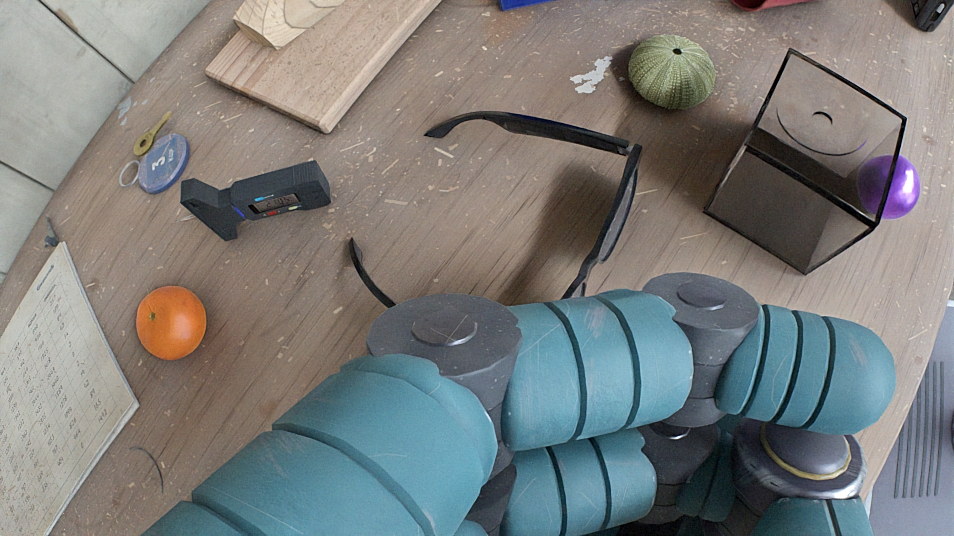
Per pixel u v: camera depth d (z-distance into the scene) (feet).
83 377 1.020
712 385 0.290
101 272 1.126
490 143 1.002
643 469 0.330
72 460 0.958
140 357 1.018
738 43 0.972
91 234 1.180
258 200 0.932
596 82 1.002
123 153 1.249
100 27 1.142
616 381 0.266
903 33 0.901
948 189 0.774
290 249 1.017
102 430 0.964
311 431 0.198
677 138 0.929
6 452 1.014
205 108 1.219
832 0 0.966
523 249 0.920
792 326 0.272
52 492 0.943
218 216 0.948
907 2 0.925
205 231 1.083
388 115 1.075
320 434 0.195
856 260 0.785
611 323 0.280
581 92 1.001
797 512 0.250
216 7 1.378
